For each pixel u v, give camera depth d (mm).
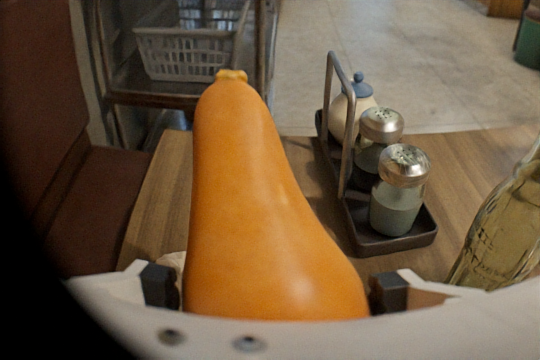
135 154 636
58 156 430
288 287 78
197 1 2419
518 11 4383
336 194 317
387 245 257
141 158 631
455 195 346
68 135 479
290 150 383
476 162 405
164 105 746
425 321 57
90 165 551
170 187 284
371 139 307
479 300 65
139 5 1058
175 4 1087
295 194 108
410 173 250
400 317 60
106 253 380
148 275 72
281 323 54
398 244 261
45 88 410
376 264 253
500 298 64
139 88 770
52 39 436
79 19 644
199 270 78
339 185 296
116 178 550
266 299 73
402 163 256
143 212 244
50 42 430
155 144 1015
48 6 416
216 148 105
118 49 898
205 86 851
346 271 95
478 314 58
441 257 265
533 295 62
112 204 485
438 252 271
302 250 90
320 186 336
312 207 306
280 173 109
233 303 70
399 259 260
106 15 801
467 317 57
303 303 76
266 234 89
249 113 116
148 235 222
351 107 266
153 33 761
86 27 684
